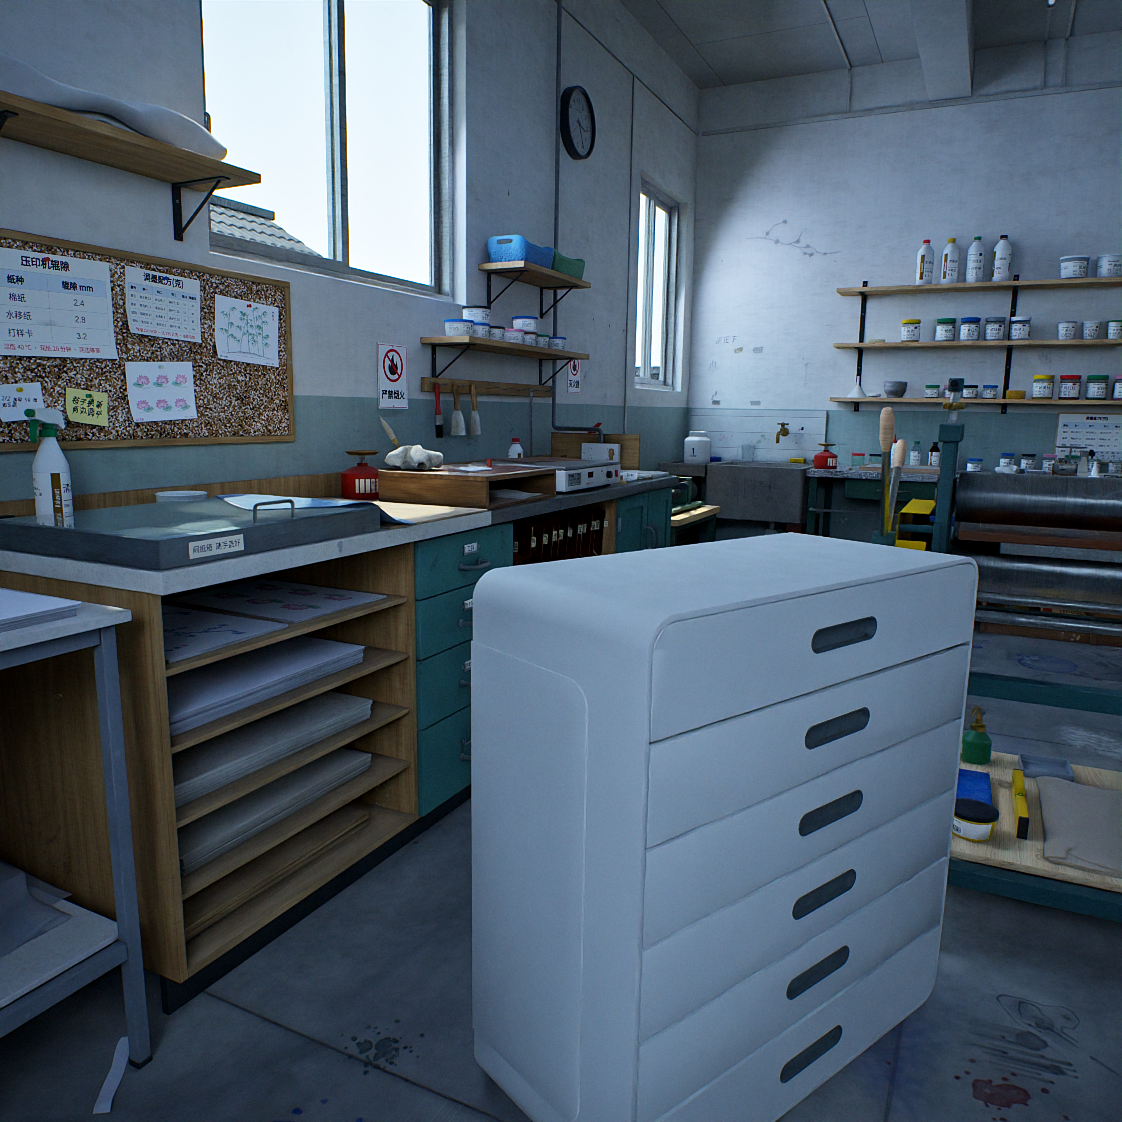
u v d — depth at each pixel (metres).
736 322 5.444
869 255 5.042
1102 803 2.070
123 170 1.929
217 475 2.251
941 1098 1.420
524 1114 1.381
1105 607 1.702
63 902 1.511
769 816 1.218
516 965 1.296
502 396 3.523
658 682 1.032
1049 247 4.634
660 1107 1.158
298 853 1.918
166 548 1.409
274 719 1.913
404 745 2.158
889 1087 1.446
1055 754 2.899
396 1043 1.533
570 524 2.999
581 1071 1.198
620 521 3.182
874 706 1.355
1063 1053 1.522
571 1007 1.195
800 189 5.156
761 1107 1.320
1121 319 4.537
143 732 1.483
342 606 1.950
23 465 1.789
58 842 1.650
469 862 2.161
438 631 2.167
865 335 5.117
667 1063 1.153
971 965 1.772
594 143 3.972
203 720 1.609
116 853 1.391
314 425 2.559
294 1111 1.376
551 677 1.158
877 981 1.499
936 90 4.616
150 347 2.020
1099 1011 1.632
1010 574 1.959
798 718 1.227
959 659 1.515
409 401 2.966
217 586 2.165
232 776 1.690
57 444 1.758
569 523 3.001
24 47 1.707
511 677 1.232
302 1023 1.579
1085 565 1.895
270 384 2.370
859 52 4.724
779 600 1.169
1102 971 1.752
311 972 1.725
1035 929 1.898
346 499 2.486
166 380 2.068
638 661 1.027
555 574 1.274
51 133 1.661
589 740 1.113
